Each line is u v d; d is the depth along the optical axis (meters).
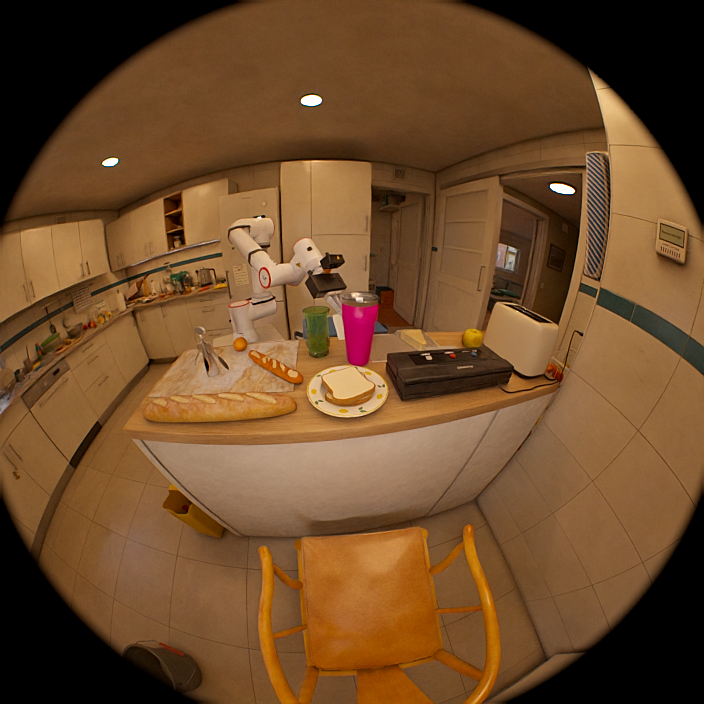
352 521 0.809
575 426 0.476
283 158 1.744
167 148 0.805
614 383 0.333
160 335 2.064
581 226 0.677
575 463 0.447
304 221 1.807
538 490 0.593
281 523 0.737
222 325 2.192
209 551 0.702
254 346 0.738
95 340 1.195
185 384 0.528
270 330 1.210
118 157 0.525
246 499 0.584
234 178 1.789
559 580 0.294
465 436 0.567
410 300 3.319
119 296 1.522
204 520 0.710
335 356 0.686
